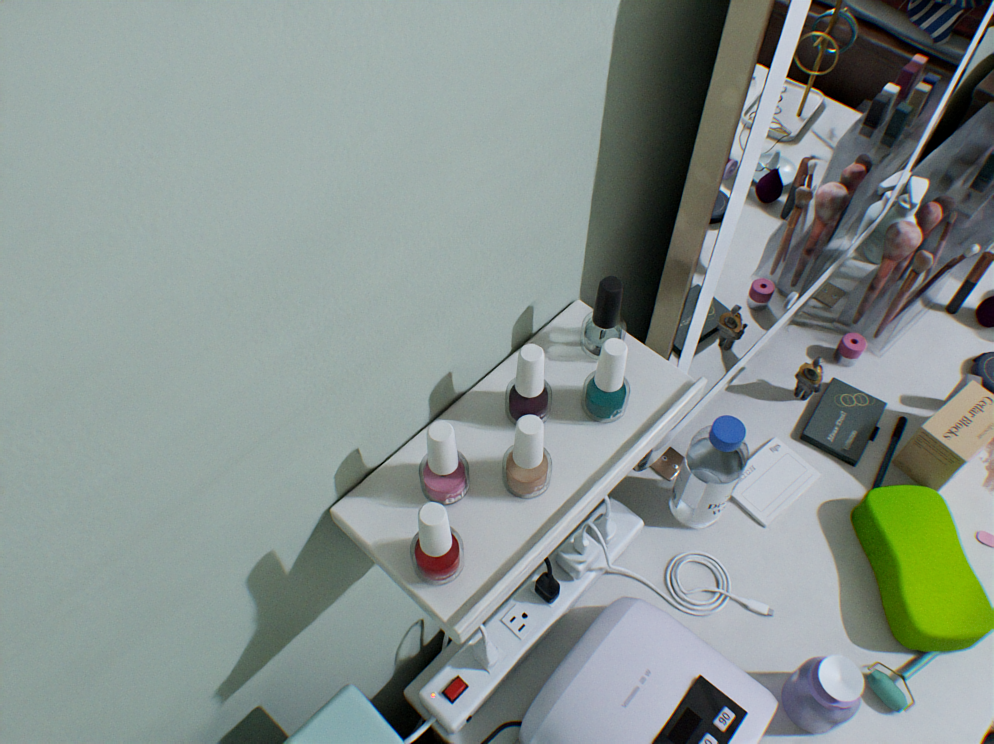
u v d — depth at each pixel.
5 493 0.332
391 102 0.367
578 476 0.556
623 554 0.943
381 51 0.345
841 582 0.923
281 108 0.323
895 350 1.115
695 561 0.938
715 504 0.906
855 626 0.893
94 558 0.397
